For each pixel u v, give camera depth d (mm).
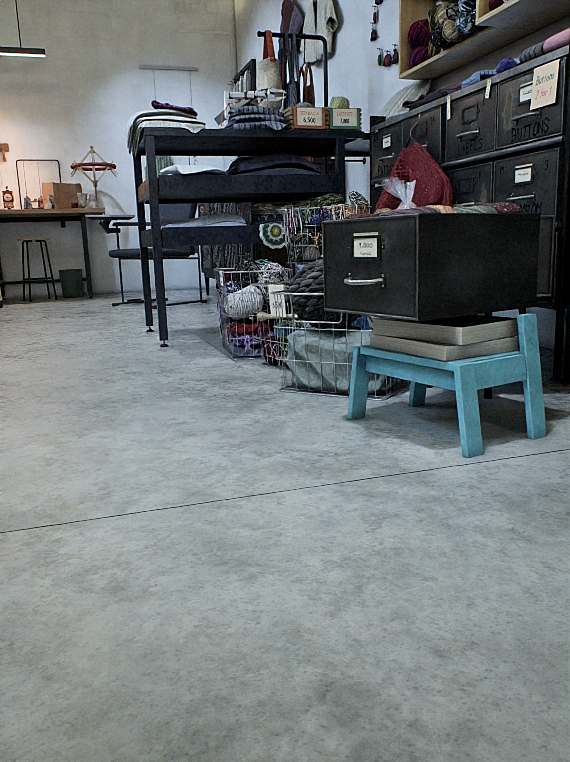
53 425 1808
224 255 5387
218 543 1058
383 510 1165
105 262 7073
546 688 694
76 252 6967
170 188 3029
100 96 6755
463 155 2531
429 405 1886
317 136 3193
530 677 712
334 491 1261
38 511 1213
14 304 6078
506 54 2845
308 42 4794
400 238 1388
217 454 1509
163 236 3060
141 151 3584
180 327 3912
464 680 711
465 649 764
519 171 2206
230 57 7062
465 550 1005
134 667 752
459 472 1340
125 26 6703
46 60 6548
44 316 4857
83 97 6710
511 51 2812
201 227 3104
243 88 6653
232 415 1850
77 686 722
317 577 940
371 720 656
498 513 1135
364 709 672
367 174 4269
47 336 3707
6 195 6346
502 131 2284
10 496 1292
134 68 6801
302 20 5014
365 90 4184
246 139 3310
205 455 1504
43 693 713
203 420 1807
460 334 1448
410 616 835
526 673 718
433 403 1907
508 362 1493
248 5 6478
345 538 1060
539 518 1110
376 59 4001
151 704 690
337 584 919
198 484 1323
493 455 1437
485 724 645
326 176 3239
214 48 6997
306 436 1625
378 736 635
